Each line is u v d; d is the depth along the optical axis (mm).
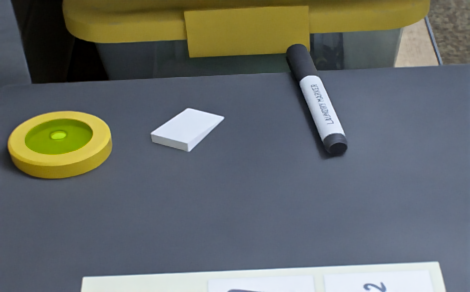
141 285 647
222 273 652
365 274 644
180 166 741
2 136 780
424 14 937
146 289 644
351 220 686
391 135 758
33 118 770
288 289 637
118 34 924
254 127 774
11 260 671
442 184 711
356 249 664
